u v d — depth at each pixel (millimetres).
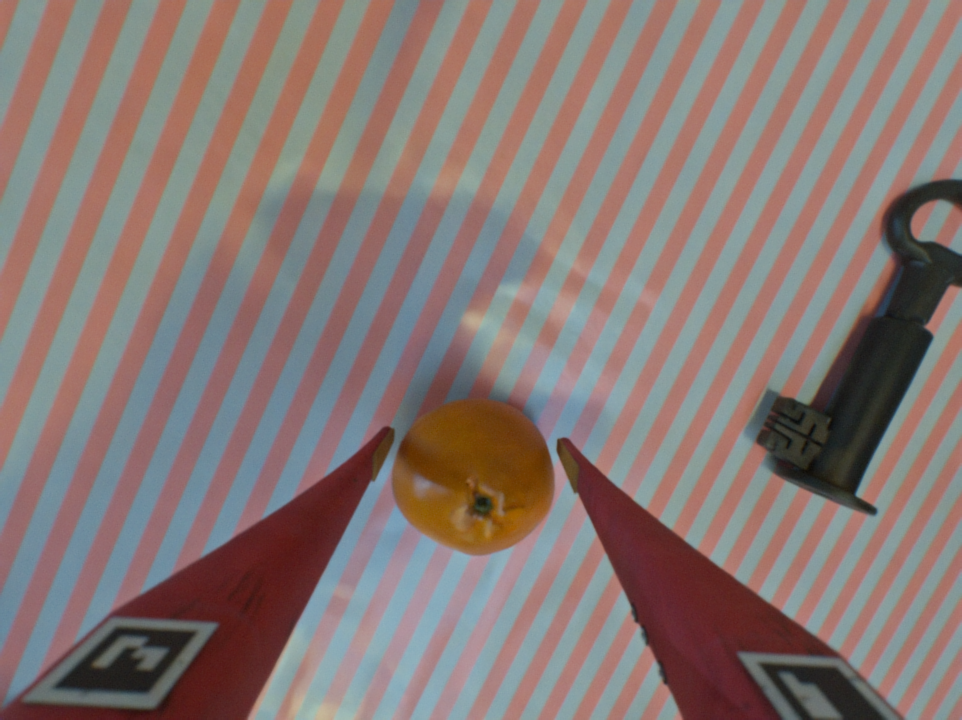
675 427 227
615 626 238
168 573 211
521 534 179
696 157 210
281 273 198
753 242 218
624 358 219
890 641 257
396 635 226
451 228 203
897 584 253
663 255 215
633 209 210
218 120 188
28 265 188
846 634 254
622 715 246
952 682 266
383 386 209
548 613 233
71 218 187
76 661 62
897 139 219
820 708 62
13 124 181
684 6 201
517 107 199
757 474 235
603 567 233
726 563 240
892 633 257
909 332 209
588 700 242
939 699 266
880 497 244
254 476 209
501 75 197
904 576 253
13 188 184
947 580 256
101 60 181
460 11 192
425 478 172
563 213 207
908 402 238
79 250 189
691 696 75
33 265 188
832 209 220
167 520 207
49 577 205
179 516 208
